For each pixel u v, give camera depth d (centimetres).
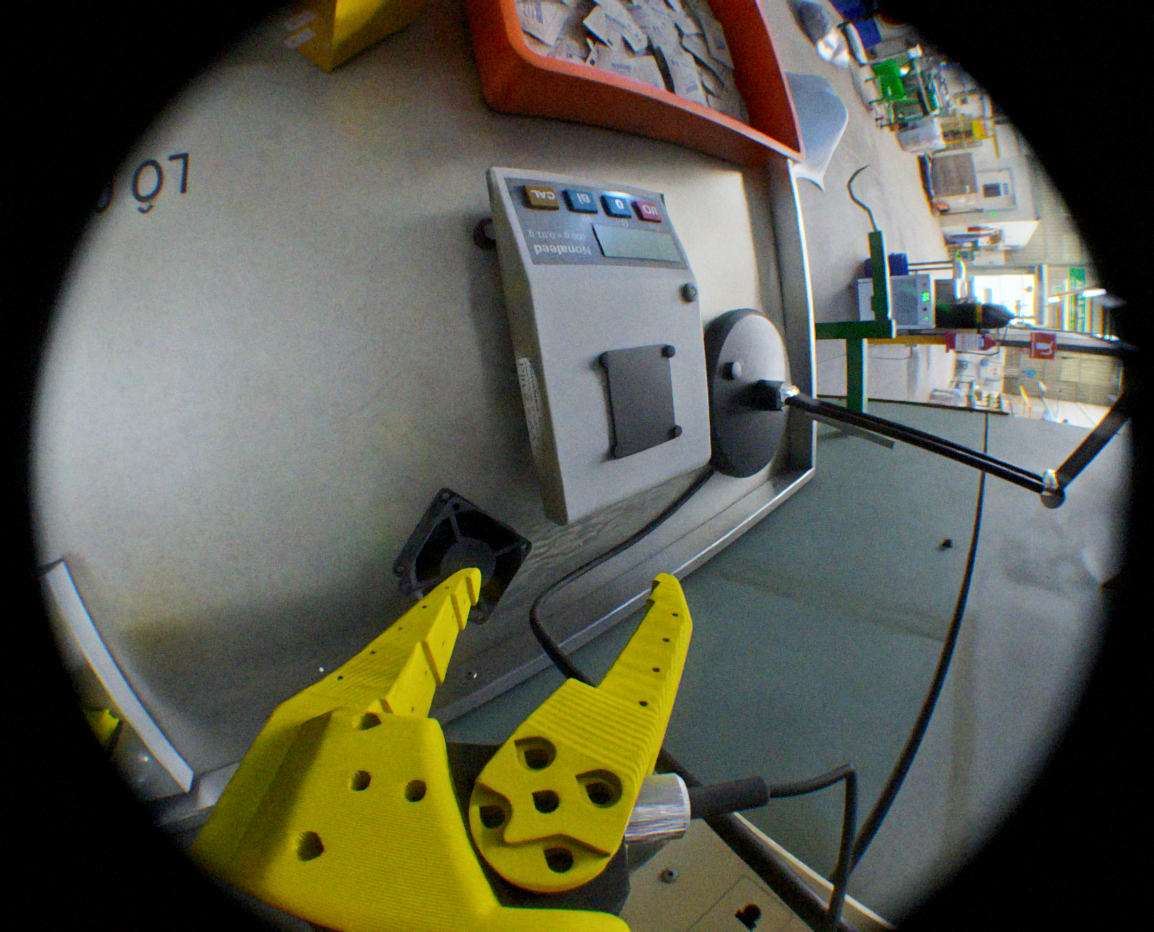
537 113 18.2
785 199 32.8
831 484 40.8
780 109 26.2
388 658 7.4
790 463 44.4
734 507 37.3
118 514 10.9
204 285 11.9
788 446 43.6
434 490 20.6
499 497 23.0
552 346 17.7
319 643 17.8
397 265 17.0
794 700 17.6
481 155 17.9
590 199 18.6
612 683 6.9
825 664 19.1
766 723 16.8
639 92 16.3
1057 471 14.7
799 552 30.3
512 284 17.2
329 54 10.6
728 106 26.1
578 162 21.4
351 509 18.1
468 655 23.5
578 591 28.0
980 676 13.8
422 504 20.3
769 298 36.4
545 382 17.9
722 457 32.7
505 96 15.9
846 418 26.6
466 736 19.2
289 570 16.5
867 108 265.9
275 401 15.0
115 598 10.9
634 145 23.5
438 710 19.5
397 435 18.9
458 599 10.1
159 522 12.3
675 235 22.3
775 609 24.8
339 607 18.3
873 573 25.1
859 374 52.5
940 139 367.2
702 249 29.3
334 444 17.1
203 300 12.0
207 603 14.0
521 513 24.0
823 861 9.5
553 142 20.1
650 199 21.6
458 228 18.3
